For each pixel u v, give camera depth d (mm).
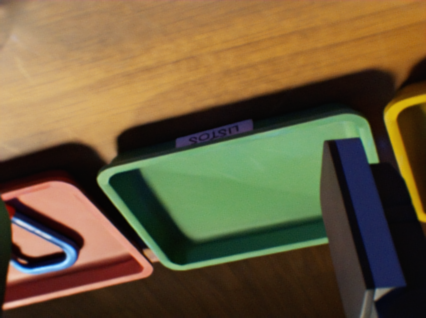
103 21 406
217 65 435
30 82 442
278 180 524
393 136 458
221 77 443
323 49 427
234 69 438
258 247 566
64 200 536
